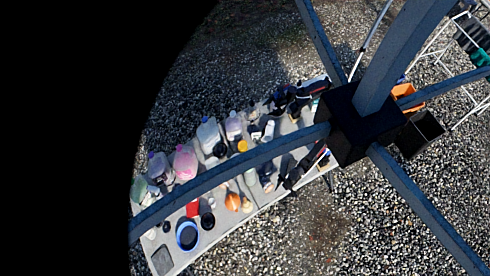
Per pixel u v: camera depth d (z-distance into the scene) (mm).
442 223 324
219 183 215
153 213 144
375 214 2754
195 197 193
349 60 3006
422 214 333
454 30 4198
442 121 3491
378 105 307
